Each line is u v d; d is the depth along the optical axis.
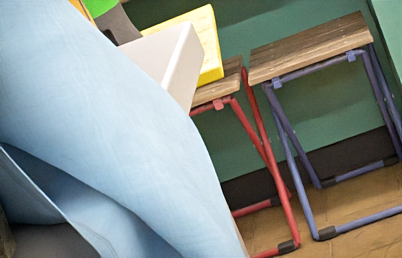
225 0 2.154
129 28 0.849
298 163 2.299
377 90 2.004
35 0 0.321
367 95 2.218
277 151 2.263
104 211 0.305
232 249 0.316
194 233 0.307
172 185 0.311
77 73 0.314
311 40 2.012
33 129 0.309
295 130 2.247
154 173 0.309
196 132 0.380
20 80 0.307
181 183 0.317
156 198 0.305
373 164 2.233
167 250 0.337
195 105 1.913
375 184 2.162
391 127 2.118
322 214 2.117
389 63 2.195
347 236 1.968
